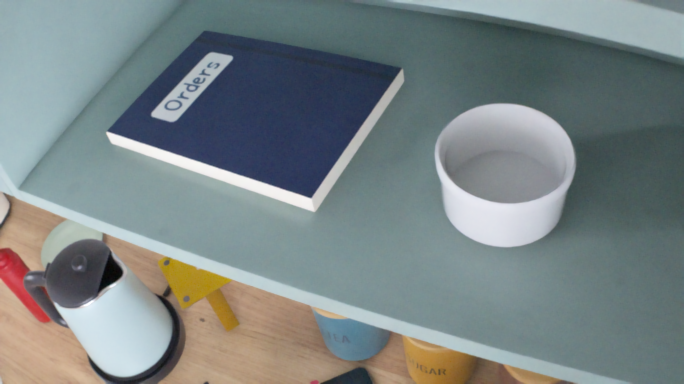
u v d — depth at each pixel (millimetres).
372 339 913
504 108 427
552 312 373
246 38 578
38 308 1037
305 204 450
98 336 869
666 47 186
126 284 872
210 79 546
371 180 462
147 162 512
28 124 516
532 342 363
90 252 867
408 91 518
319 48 573
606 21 191
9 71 478
